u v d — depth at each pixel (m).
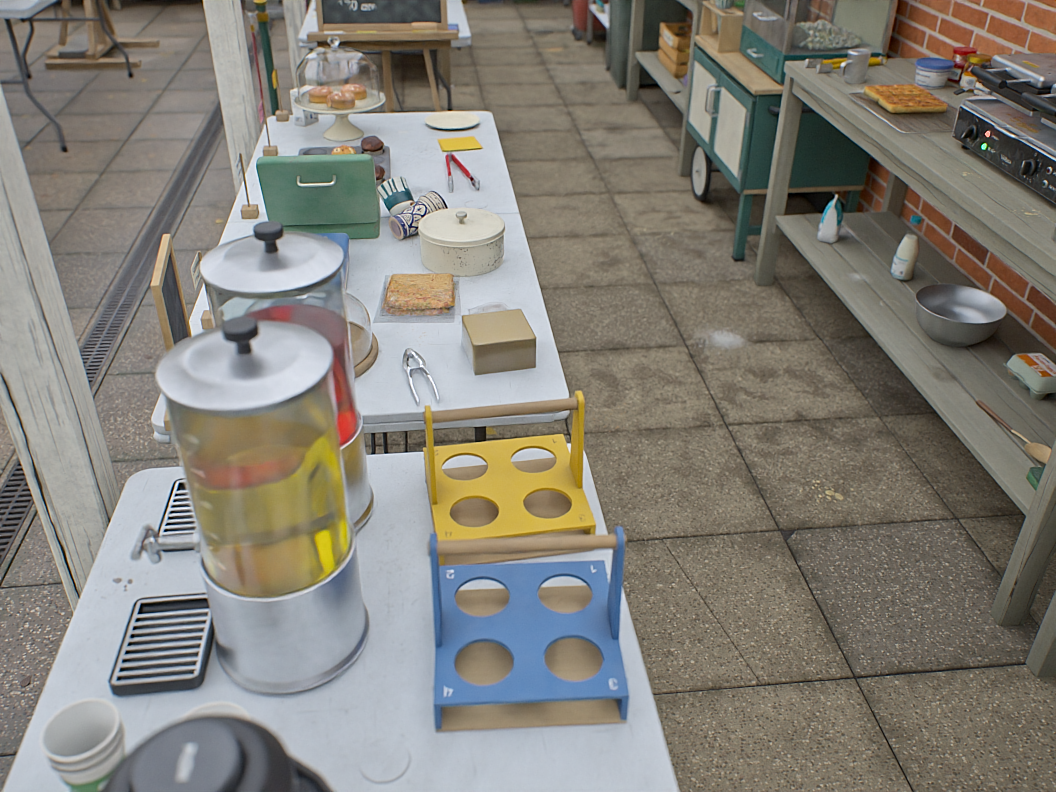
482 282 2.149
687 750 1.981
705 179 4.407
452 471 1.550
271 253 1.227
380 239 2.343
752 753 1.977
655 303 3.674
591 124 5.578
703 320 3.561
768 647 2.219
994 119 2.416
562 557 1.390
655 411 3.042
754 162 3.760
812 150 3.762
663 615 2.300
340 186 2.208
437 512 1.392
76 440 1.453
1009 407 2.538
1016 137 2.287
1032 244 2.065
